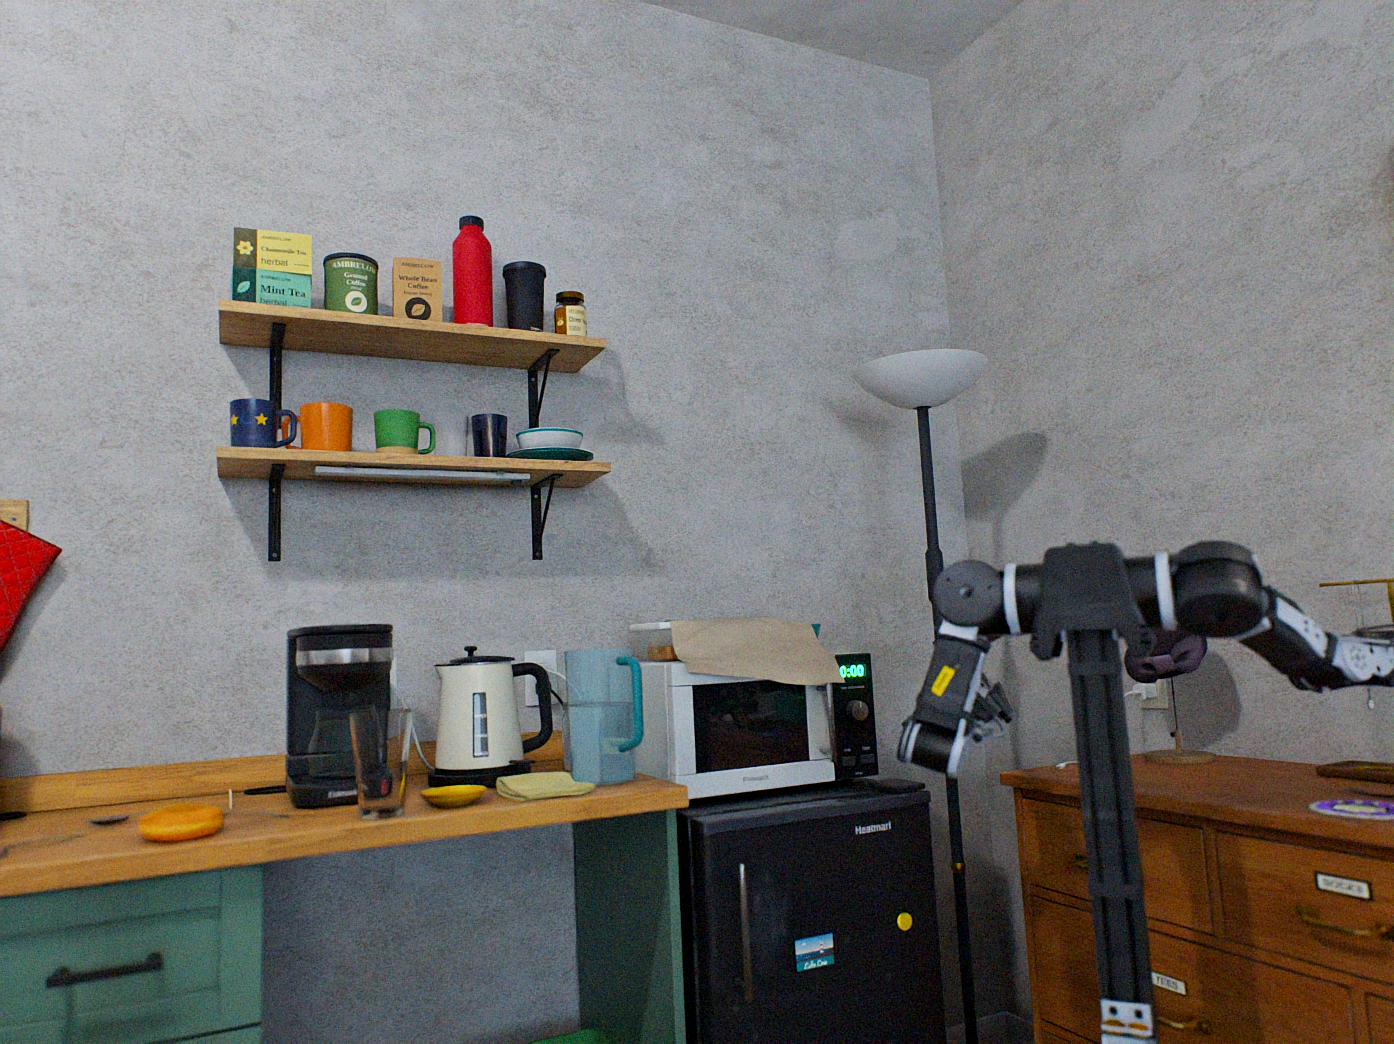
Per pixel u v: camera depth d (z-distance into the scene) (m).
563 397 2.115
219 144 1.872
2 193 1.702
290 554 1.831
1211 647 1.923
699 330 2.289
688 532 2.206
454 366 2.018
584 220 2.195
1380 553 1.642
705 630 1.831
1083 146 2.227
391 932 1.821
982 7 2.420
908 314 2.579
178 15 1.870
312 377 1.890
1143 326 2.075
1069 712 2.245
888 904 1.687
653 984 1.606
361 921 1.801
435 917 1.858
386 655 1.571
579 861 1.949
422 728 1.894
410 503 1.941
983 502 2.509
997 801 2.452
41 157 1.736
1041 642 1.278
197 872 1.254
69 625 1.661
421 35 2.082
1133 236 2.100
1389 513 1.630
